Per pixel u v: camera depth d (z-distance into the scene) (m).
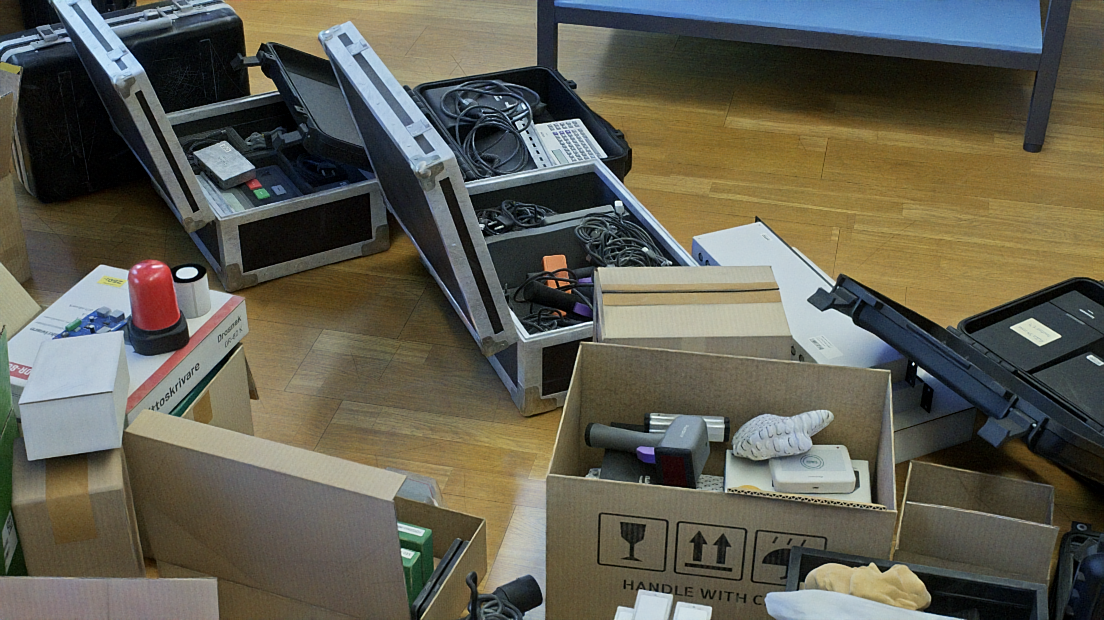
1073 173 3.161
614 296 2.257
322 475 1.826
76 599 1.695
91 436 1.808
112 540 1.858
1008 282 2.810
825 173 3.155
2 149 2.629
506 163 3.021
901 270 2.843
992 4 3.305
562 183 2.873
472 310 2.315
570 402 2.105
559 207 2.898
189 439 1.882
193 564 2.013
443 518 2.140
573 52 3.651
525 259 2.725
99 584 1.687
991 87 3.502
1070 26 3.797
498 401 2.501
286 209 2.736
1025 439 1.987
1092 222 2.994
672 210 3.025
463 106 3.084
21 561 2.088
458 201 2.205
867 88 3.494
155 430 1.896
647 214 2.714
